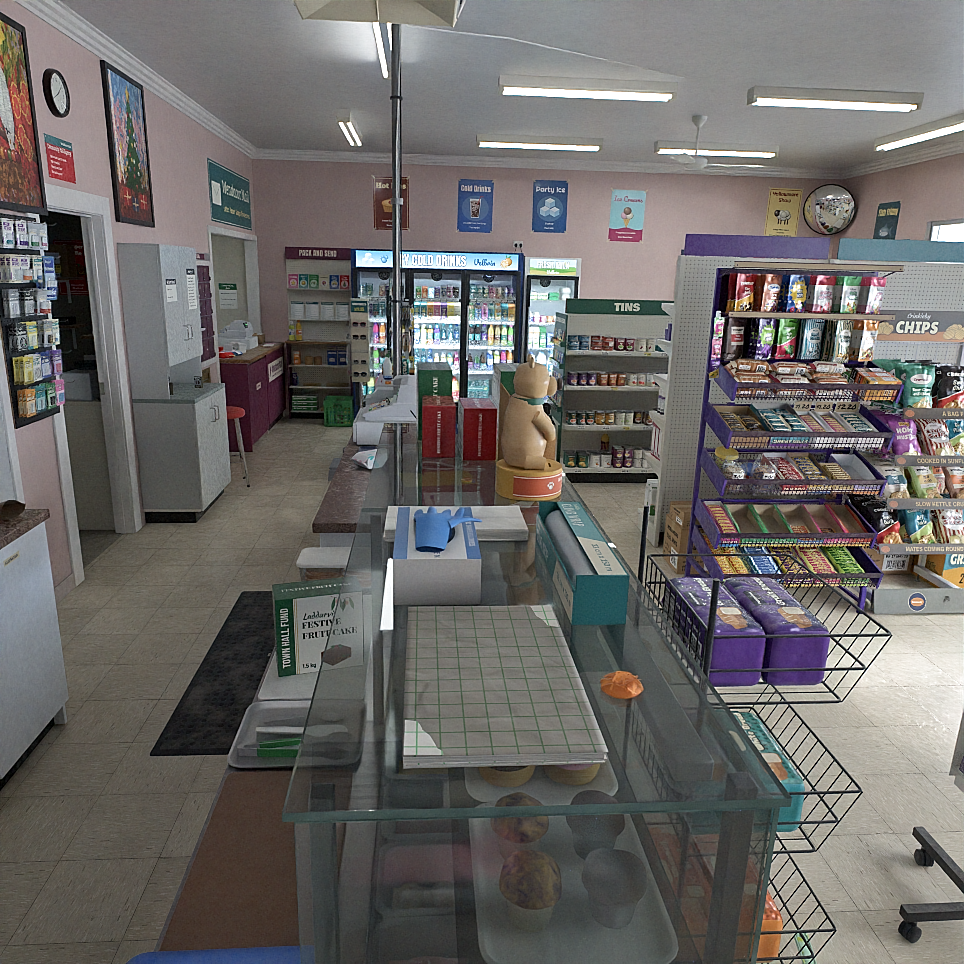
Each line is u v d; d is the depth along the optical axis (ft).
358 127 23.208
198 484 17.243
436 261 27.400
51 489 13.038
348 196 28.642
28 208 12.055
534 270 27.923
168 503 17.308
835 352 12.808
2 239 11.163
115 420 16.065
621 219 29.572
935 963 6.609
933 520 13.963
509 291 28.027
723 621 4.390
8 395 11.590
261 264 29.078
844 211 28.724
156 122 18.081
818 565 13.193
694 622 4.492
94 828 7.951
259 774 4.669
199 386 18.271
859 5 11.995
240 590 13.911
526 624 3.209
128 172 16.192
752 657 4.339
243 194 26.752
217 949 3.214
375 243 29.167
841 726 10.106
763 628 4.437
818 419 13.118
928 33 13.250
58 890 7.153
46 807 8.241
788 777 4.656
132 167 16.414
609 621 3.325
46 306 12.126
